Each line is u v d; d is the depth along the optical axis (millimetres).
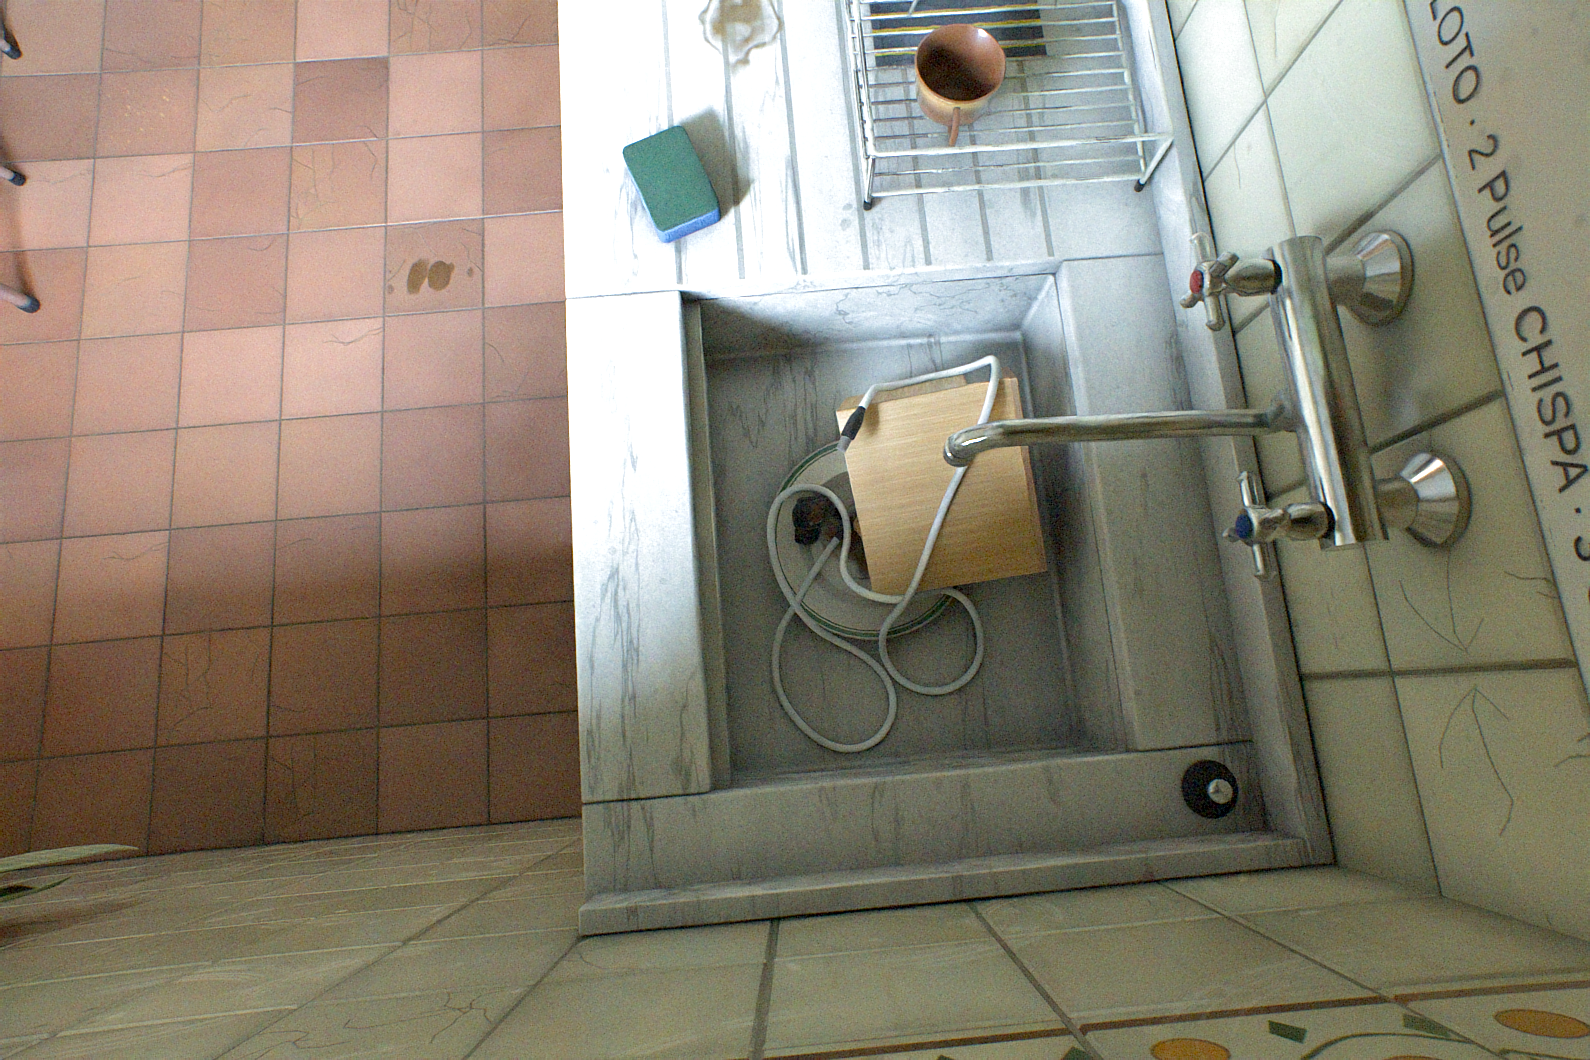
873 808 755
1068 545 918
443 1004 538
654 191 838
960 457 618
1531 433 212
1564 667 476
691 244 862
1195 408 825
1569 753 475
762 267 857
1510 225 213
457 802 1590
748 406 1006
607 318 845
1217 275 570
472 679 1635
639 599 790
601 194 872
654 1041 444
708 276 855
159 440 1725
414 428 1734
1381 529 535
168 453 1719
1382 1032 380
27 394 1742
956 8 920
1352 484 540
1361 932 517
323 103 1883
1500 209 215
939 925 622
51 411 1735
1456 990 420
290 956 699
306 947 725
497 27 1926
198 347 1765
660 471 814
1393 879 628
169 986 644
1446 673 562
